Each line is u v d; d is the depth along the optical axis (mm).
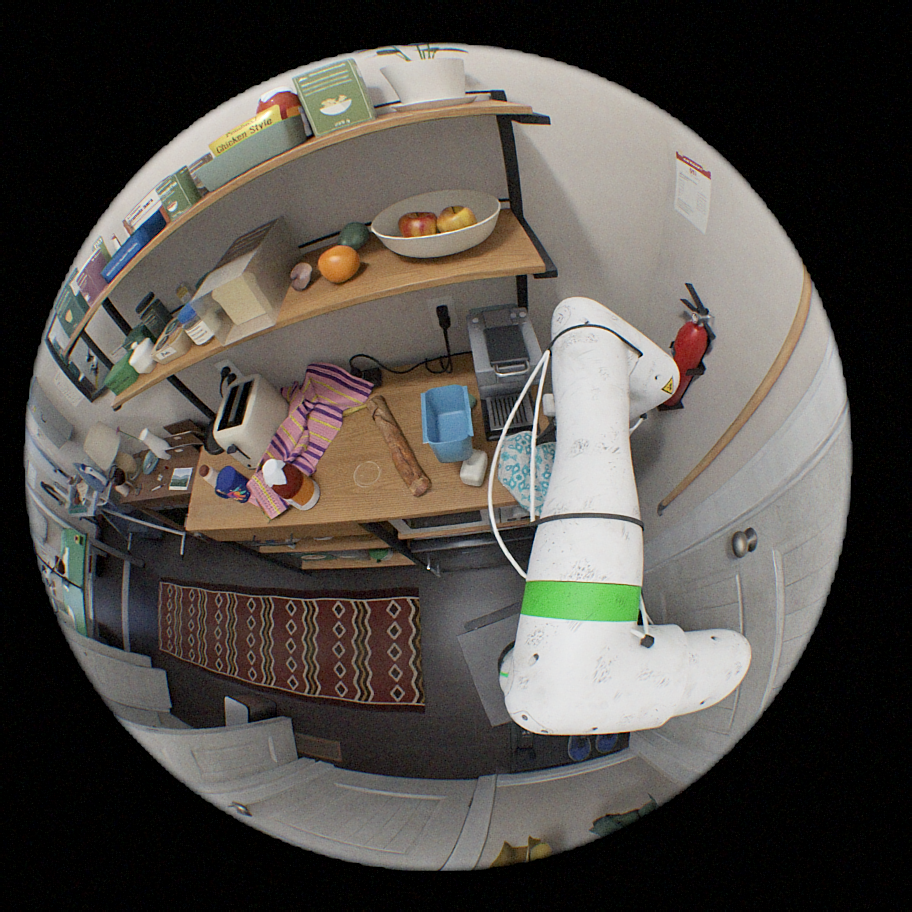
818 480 309
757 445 485
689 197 430
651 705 202
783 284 261
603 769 875
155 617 1767
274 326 557
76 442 1215
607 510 292
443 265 524
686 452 825
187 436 1190
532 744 1129
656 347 425
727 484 602
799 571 351
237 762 807
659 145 372
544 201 614
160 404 1121
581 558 278
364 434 977
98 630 1734
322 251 654
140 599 1859
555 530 310
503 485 833
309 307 545
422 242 461
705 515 717
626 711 208
